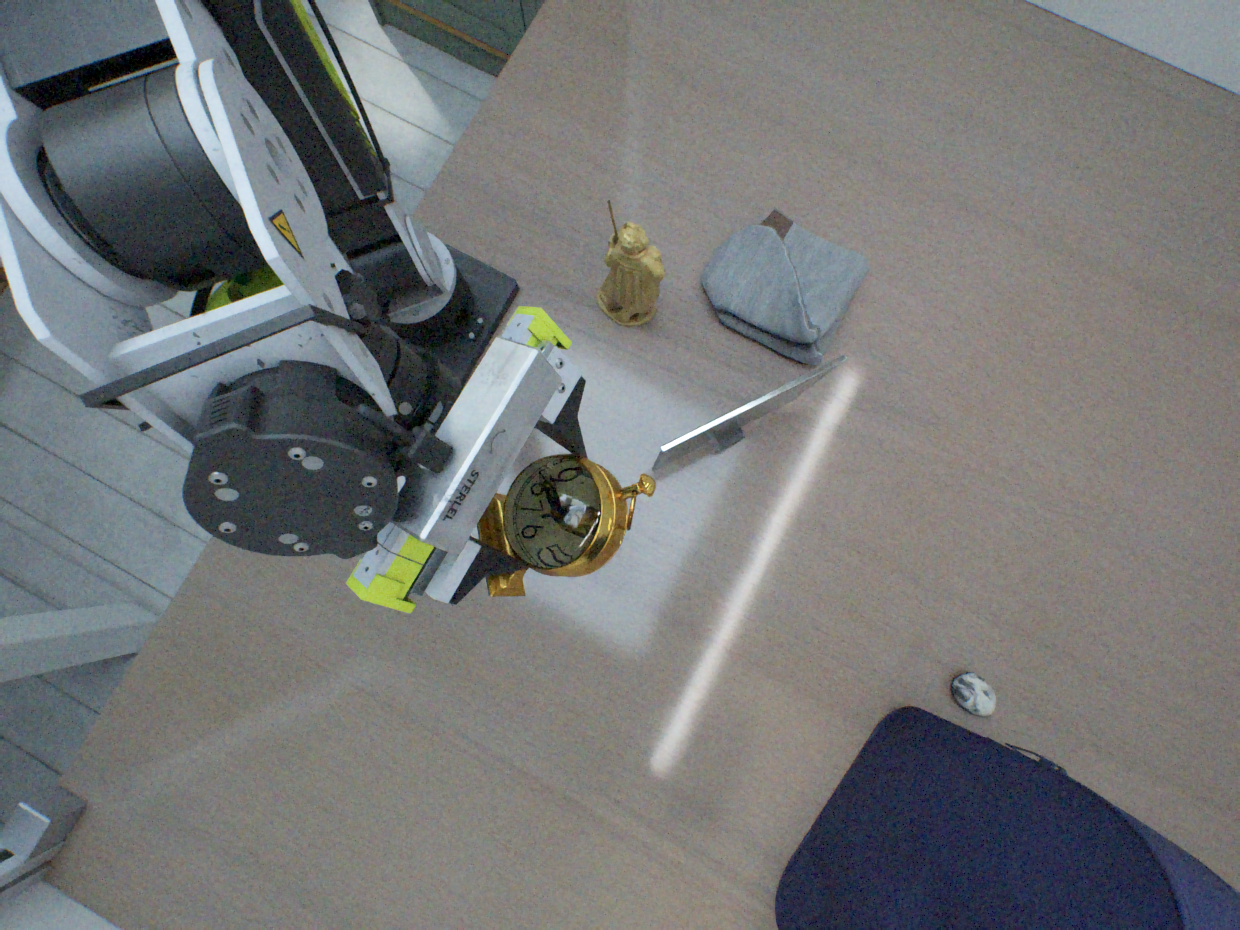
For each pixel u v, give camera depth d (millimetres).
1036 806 332
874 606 535
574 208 590
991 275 580
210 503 163
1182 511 547
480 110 606
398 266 418
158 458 1323
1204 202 591
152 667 528
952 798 384
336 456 164
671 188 593
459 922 499
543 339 302
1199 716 521
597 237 586
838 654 529
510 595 374
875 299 577
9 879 464
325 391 172
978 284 579
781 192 593
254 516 172
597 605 536
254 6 282
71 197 145
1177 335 571
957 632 532
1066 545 543
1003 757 376
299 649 530
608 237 586
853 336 571
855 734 520
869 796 459
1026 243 585
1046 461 554
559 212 590
